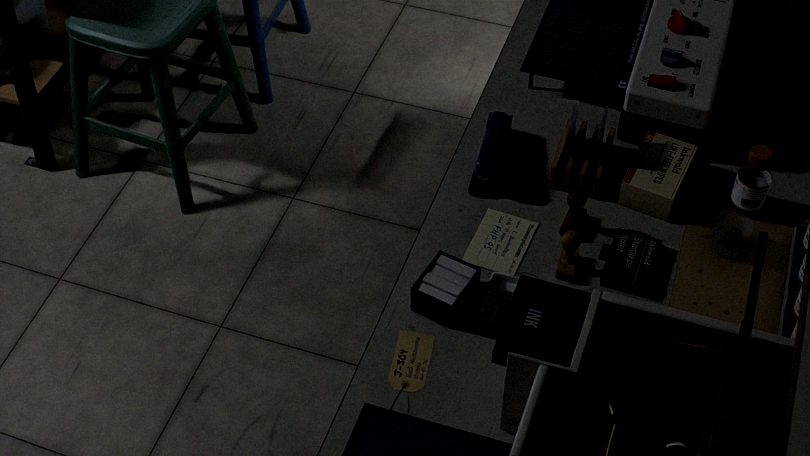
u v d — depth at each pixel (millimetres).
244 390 2321
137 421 2264
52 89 2662
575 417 1292
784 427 727
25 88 2541
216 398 2306
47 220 2630
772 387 1207
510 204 1596
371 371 1403
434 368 1407
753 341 1249
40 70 2665
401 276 1506
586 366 1387
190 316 2447
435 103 2921
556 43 1770
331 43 3081
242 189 2705
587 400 1307
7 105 2614
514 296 1305
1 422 2252
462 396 1380
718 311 1469
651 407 1302
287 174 2741
